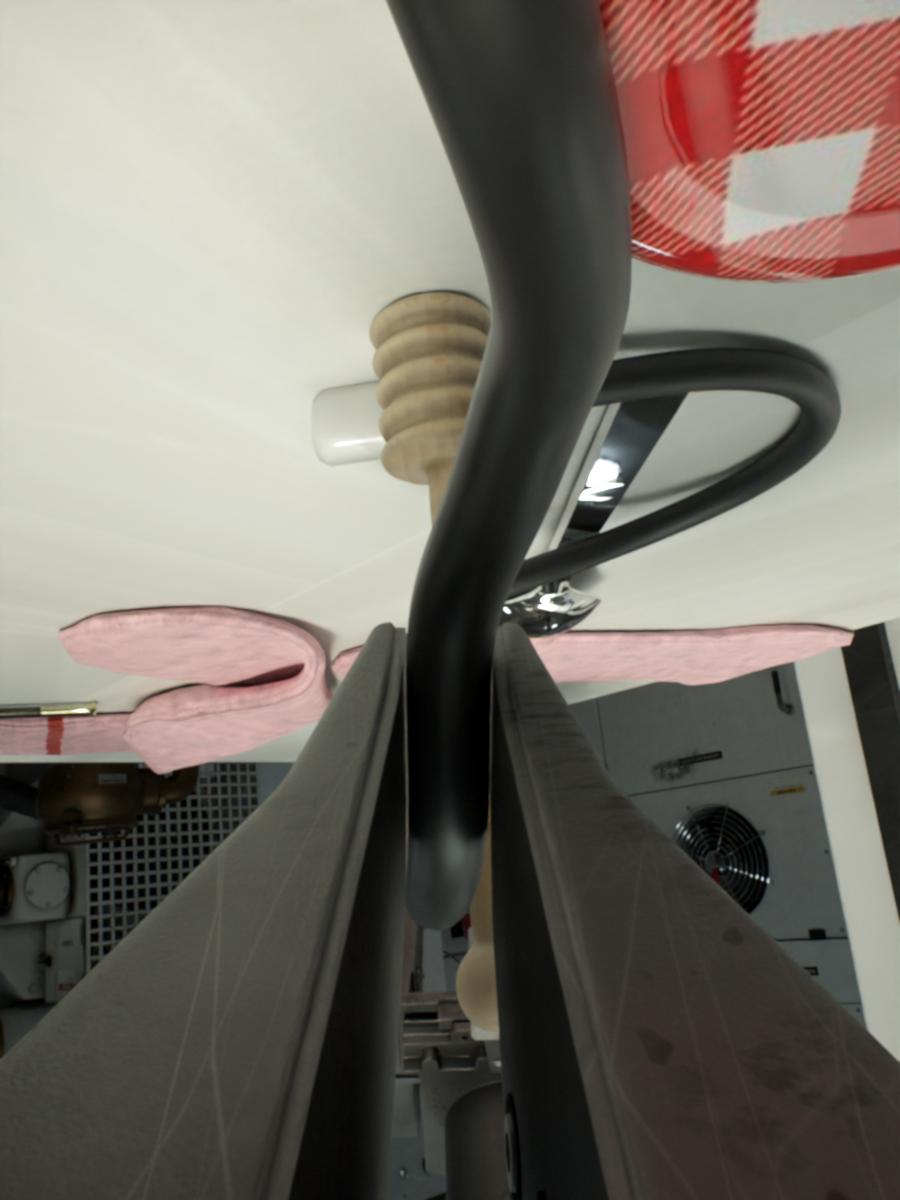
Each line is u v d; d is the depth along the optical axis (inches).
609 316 2.12
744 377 7.35
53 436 7.86
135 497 9.15
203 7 4.29
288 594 12.48
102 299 6.21
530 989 2.66
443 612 3.23
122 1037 2.00
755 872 122.75
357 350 7.08
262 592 12.29
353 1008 2.43
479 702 3.52
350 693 3.28
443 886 3.90
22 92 4.63
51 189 5.24
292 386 7.48
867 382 8.42
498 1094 15.10
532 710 3.18
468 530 2.92
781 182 2.27
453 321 6.49
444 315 6.47
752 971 2.15
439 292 6.45
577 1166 2.01
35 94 4.64
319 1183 2.01
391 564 11.76
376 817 2.79
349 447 7.28
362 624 14.21
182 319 6.50
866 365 8.12
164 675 14.85
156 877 118.04
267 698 14.78
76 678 15.55
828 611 16.42
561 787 2.78
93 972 2.16
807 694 24.84
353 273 6.21
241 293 6.29
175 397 7.46
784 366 7.49
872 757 23.12
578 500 9.62
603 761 137.83
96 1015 2.05
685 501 10.18
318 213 5.64
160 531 10.01
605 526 11.24
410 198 5.59
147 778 104.11
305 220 5.68
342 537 10.71
